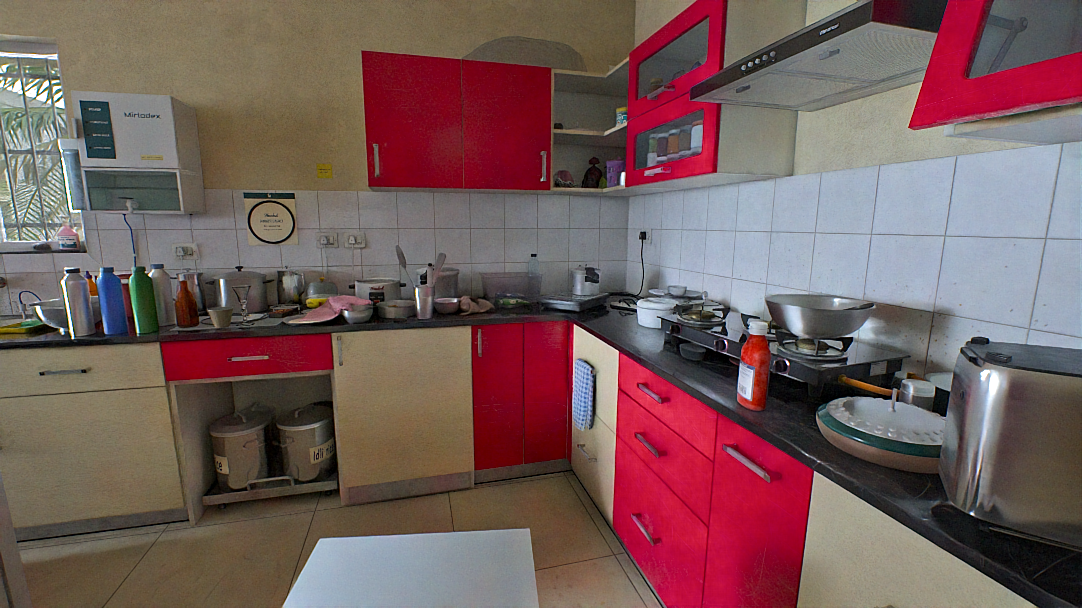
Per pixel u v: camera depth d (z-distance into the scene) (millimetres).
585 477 2071
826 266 1495
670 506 1368
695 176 1658
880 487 738
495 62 2190
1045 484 553
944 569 643
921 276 1211
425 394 2082
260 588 1607
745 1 1461
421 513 2043
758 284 1798
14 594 1425
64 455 1748
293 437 2051
